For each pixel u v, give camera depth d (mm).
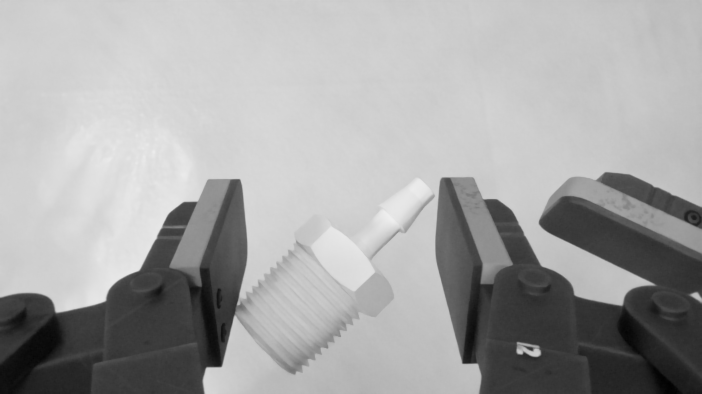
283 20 404
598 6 450
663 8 460
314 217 134
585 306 98
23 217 349
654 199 133
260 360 354
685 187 430
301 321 122
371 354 366
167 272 98
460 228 113
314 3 410
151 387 69
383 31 415
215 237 109
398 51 414
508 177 408
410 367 369
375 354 367
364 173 390
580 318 96
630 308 90
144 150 369
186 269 101
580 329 93
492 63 424
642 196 133
